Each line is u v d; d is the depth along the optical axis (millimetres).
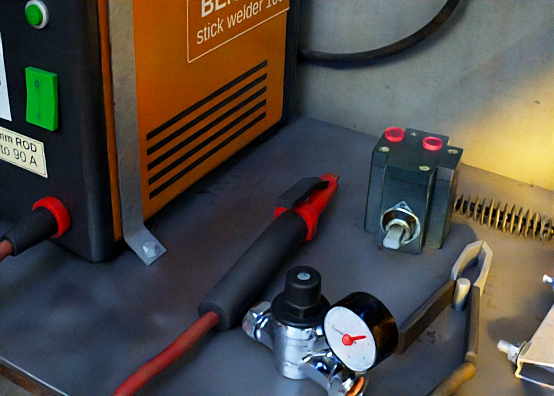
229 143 892
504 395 639
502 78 883
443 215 784
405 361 670
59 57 648
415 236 784
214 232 815
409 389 642
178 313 710
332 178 849
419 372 659
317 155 953
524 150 907
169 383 638
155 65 731
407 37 894
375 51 921
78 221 729
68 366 648
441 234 795
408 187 763
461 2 869
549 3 819
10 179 756
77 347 667
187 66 776
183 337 647
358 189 894
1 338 671
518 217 822
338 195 882
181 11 740
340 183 903
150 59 722
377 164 784
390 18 921
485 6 857
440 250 804
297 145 972
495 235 829
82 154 687
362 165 938
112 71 676
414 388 643
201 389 634
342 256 790
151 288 737
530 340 670
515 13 843
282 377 649
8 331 679
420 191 760
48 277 743
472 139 935
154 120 756
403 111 966
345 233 822
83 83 652
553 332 672
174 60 754
